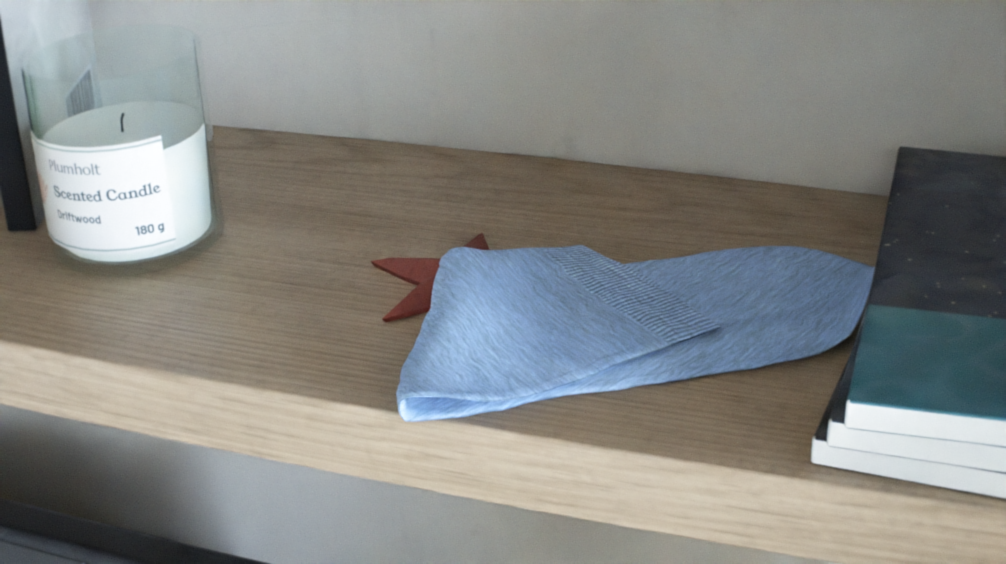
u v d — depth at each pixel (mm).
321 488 890
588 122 717
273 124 782
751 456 495
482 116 736
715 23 671
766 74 674
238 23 760
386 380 548
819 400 524
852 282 594
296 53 756
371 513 885
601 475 508
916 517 472
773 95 677
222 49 771
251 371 557
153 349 575
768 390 531
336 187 709
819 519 485
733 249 629
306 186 712
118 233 620
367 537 895
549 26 701
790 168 691
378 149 750
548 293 592
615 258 630
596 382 537
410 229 664
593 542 835
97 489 965
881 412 460
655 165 715
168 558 755
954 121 651
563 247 631
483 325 561
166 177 618
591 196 688
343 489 884
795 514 488
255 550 936
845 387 489
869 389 466
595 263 616
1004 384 465
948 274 534
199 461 917
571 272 607
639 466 501
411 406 526
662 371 542
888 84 655
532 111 725
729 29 670
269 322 591
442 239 653
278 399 544
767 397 527
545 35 704
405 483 541
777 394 529
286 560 930
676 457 496
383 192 702
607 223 661
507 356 549
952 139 656
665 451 500
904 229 569
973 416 451
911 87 652
